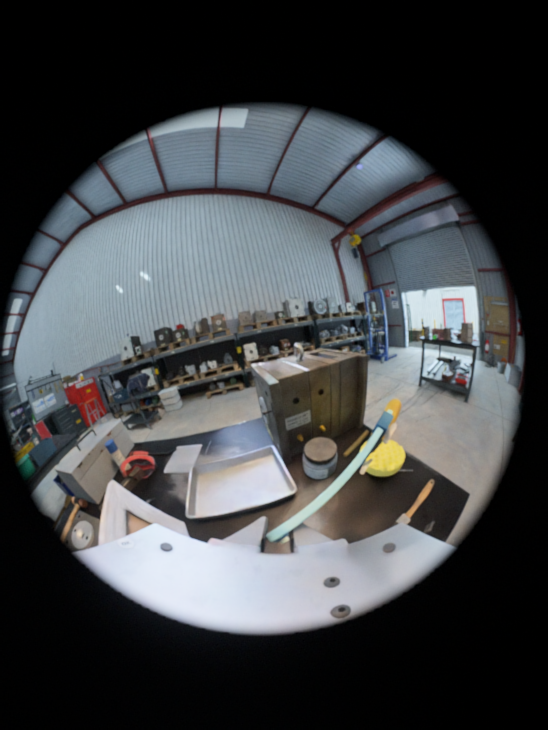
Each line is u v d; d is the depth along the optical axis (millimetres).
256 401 2936
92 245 1903
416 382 1895
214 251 3499
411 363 2728
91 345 2920
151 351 3218
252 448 533
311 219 3859
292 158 1385
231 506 294
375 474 263
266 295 4133
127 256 2722
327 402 439
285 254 3982
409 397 1623
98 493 202
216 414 2676
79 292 2269
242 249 3689
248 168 1897
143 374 2464
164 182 1681
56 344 2156
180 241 3126
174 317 3672
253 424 699
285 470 362
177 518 239
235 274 3809
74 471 149
